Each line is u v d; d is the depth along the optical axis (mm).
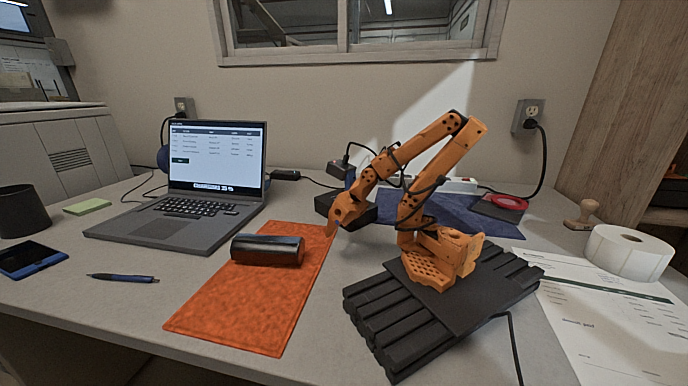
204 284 417
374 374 289
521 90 774
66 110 784
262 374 296
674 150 506
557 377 285
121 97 1124
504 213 646
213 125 698
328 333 338
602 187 657
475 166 891
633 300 386
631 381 281
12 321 622
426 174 327
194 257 491
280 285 415
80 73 1125
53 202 771
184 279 434
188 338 332
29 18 7620
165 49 988
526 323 351
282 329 339
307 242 530
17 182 694
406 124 890
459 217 633
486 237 552
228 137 691
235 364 302
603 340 326
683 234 805
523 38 725
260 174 677
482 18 772
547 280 428
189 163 725
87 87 1145
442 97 831
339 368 295
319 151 1005
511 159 855
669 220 560
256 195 685
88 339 788
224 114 1039
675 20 512
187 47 965
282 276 434
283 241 446
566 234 562
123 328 346
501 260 417
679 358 304
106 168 905
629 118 596
